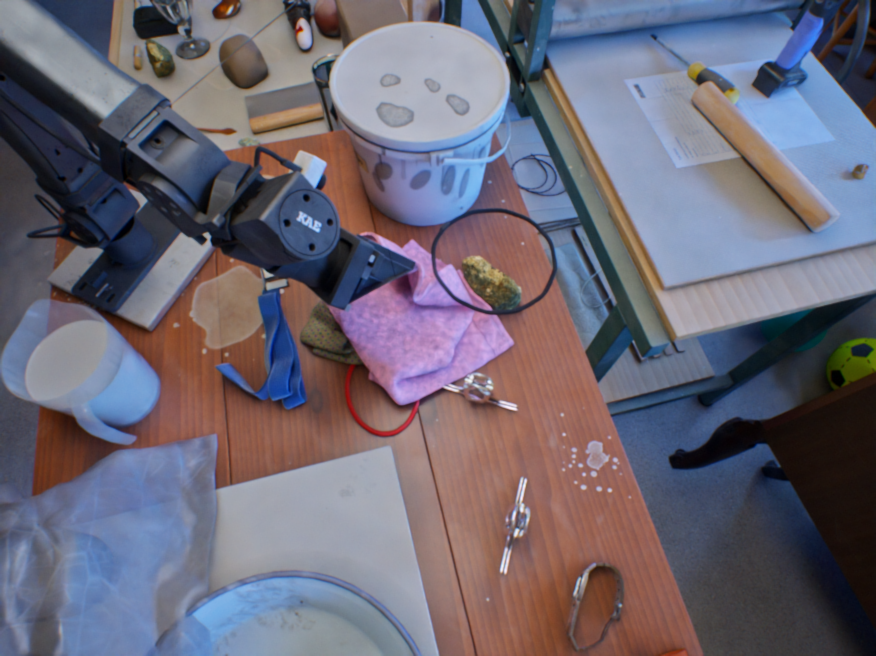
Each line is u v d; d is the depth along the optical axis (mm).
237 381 646
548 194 1582
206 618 502
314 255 426
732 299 711
